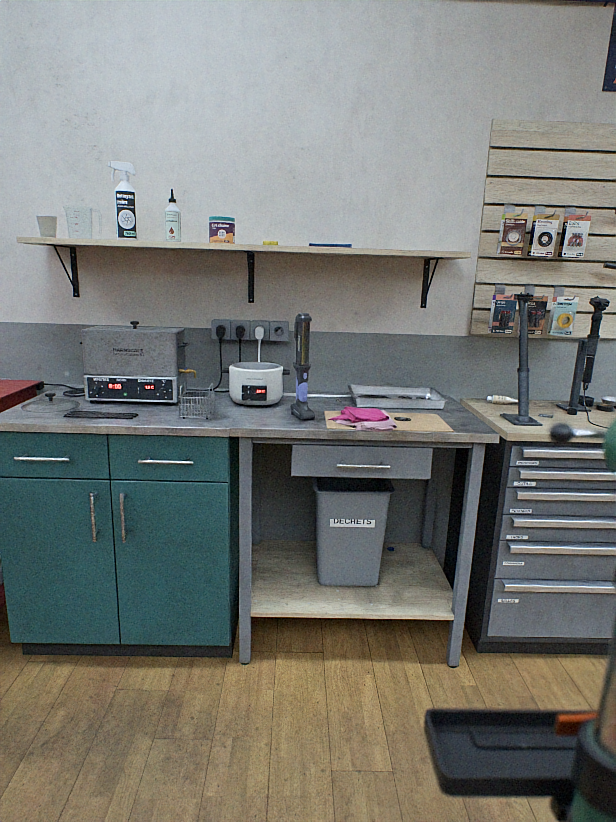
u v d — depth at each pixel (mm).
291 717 1728
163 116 2013
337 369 2263
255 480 2305
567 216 2064
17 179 2058
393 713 1757
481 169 2078
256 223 2113
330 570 2051
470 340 2242
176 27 1942
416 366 2265
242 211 2101
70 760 1551
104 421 1717
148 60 1966
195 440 1705
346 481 2185
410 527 2450
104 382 1914
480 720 697
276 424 1747
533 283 2171
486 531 1965
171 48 1958
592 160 2060
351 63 1980
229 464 1749
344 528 1999
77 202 2082
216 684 1857
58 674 1879
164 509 1761
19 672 1882
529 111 2030
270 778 1515
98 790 1464
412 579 2138
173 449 1711
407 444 1757
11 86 1979
